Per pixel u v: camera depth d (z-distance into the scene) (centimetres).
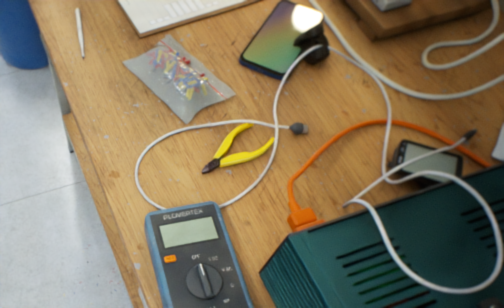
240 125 57.2
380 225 37.2
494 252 37.5
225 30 65.2
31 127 156.9
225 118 57.8
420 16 61.6
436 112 57.7
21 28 150.9
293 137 56.2
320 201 51.9
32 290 129.5
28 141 154.1
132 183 53.5
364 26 63.9
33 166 149.3
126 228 50.7
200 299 43.3
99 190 121.1
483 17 65.6
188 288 43.4
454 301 35.6
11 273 132.0
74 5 68.3
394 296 35.9
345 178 53.3
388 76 60.6
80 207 141.9
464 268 36.9
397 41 63.6
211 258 45.2
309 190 52.6
